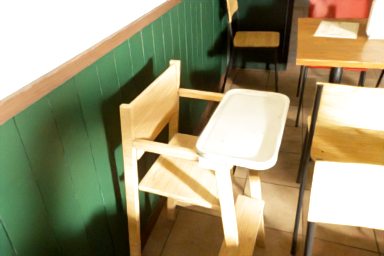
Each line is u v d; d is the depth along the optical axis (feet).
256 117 3.566
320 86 3.762
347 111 3.865
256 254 5.016
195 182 3.738
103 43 3.448
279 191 6.136
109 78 3.701
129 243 4.250
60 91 2.926
